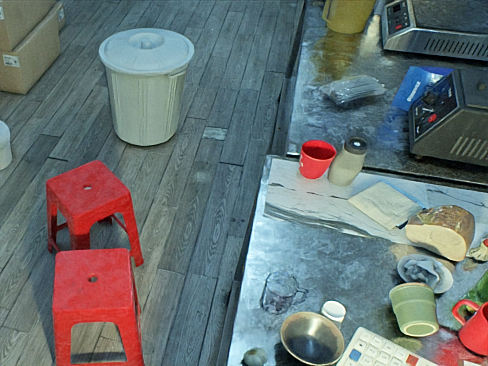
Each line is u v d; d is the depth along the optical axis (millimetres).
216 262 2151
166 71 2318
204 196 2449
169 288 2060
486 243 1104
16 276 2129
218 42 3596
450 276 1085
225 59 3416
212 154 2681
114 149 2739
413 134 1404
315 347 979
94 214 1799
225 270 2118
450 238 1102
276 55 3433
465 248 1093
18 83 3109
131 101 2491
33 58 3151
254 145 2726
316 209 1264
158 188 2501
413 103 1528
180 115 2953
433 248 1146
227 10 3979
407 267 1092
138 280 2094
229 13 3938
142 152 2712
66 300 1505
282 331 964
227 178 2539
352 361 952
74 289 1533
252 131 2818
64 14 3820
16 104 3092
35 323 1959
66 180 1899
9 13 2823
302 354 968
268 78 3221
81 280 1557
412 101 1527
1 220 2372
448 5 1858
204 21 3850
